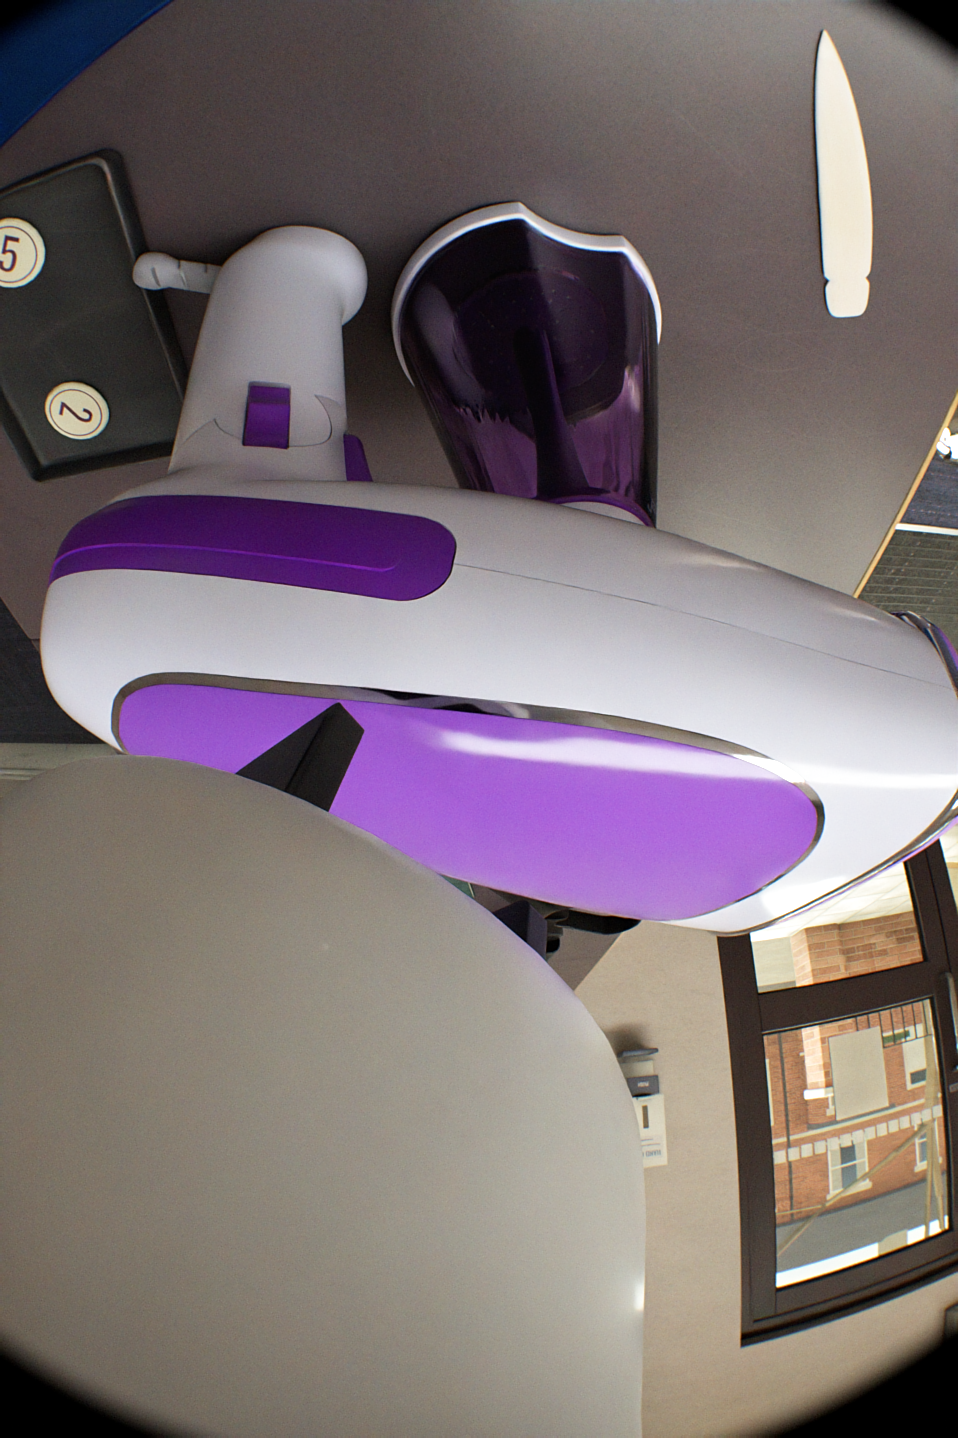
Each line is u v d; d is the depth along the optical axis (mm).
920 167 206
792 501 393
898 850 149
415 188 243
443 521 140
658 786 133
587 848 148
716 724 128
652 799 134
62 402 310
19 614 461
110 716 137
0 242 227
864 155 207
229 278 226
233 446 170
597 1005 1984
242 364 191
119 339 289
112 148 207
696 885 163
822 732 130
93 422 324
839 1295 1423
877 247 248
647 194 243
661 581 139
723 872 156
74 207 225
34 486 363
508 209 244
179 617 127
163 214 240
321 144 222
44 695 2176
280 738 132
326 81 198
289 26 174
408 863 50
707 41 177
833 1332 1285
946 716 135
